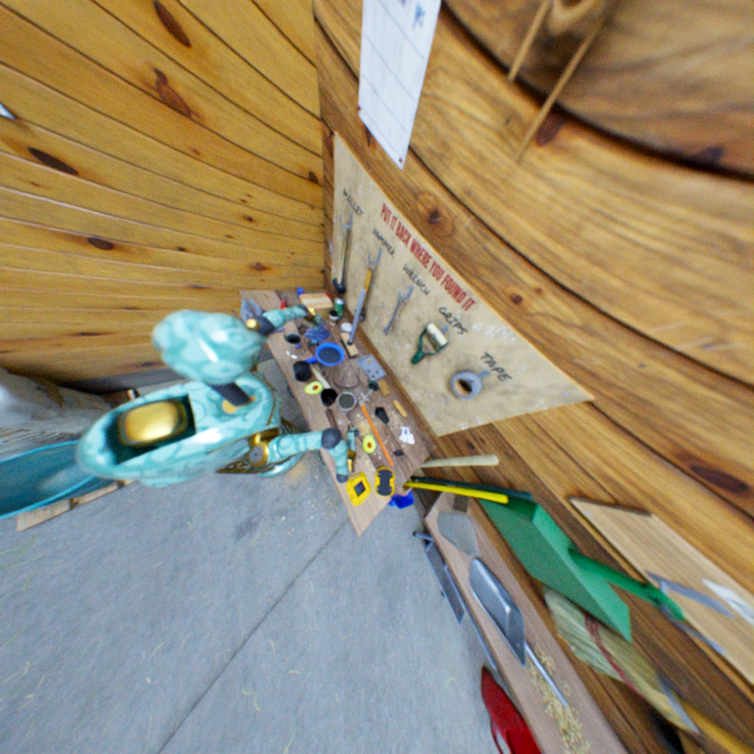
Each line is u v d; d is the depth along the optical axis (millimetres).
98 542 1097
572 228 405
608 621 582
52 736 945
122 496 1169
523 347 513
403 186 646
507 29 425
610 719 851
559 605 707
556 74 392
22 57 637
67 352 1090
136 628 1033
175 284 1014
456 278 586
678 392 397
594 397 466
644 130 349
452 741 1240
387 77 599
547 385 506
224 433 505
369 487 816
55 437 1057
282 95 784
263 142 820
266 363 1806
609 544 583
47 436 1035
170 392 514
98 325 1039
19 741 936
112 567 1076
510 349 538
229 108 751
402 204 669
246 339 354
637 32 347
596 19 350
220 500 1249
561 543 619
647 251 365
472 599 826
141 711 984
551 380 495
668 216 350
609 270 391
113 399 1316
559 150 399
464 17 464
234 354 339
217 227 918
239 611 1111
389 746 1149
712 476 419
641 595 521
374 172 722
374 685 1185
